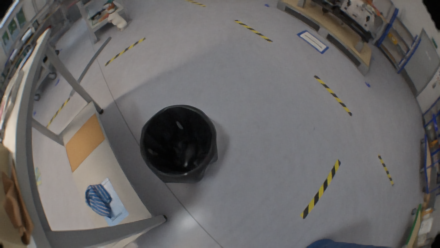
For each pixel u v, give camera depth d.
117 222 0.670
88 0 3.002
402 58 1.467
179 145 1.023
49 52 0.421
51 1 1.371
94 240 0.234
